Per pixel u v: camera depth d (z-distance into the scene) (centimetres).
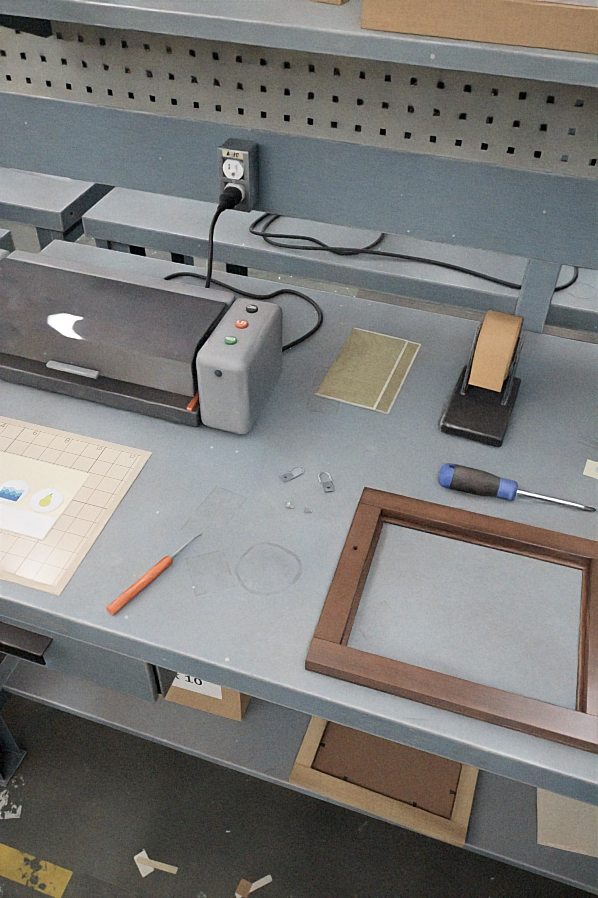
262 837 153.5
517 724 75.7
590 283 139.2
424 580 90.0
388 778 136.4
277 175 123.7
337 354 122.0
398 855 151.5
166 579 89.4
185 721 144.8
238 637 83.9
